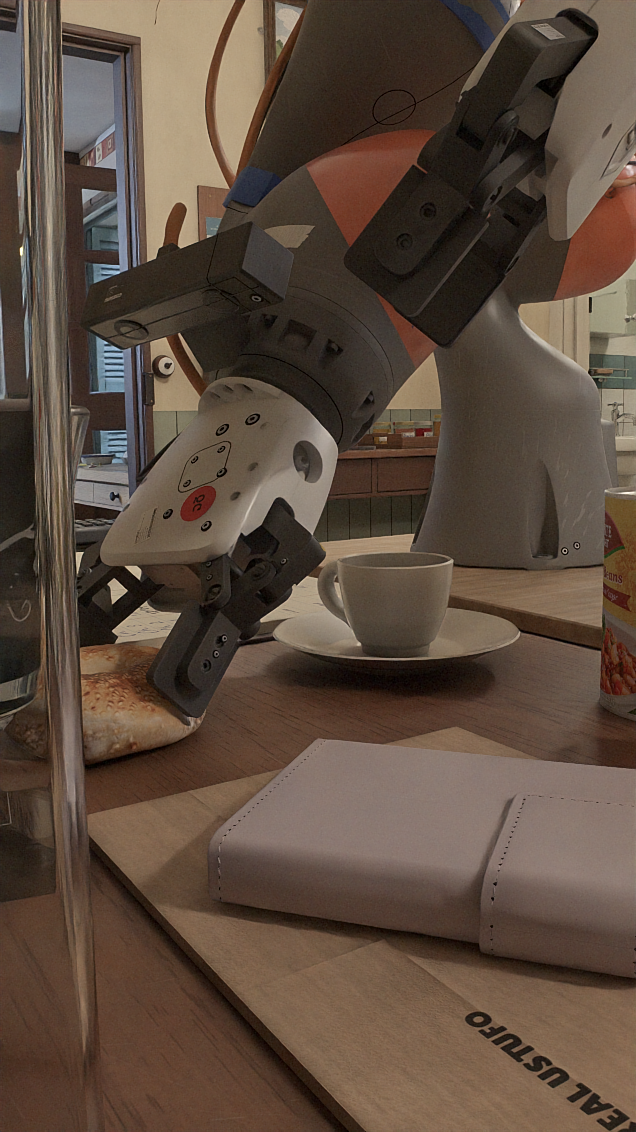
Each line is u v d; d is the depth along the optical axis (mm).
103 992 218
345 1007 204
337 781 283
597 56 282
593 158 301
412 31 535
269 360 469
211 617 390
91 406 4503
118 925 249
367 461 3027
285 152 588
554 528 927
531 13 287
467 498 950
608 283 969
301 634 540
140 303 442
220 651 390
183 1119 176
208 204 2956
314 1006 204
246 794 327
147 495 464
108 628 466
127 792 342
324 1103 178
